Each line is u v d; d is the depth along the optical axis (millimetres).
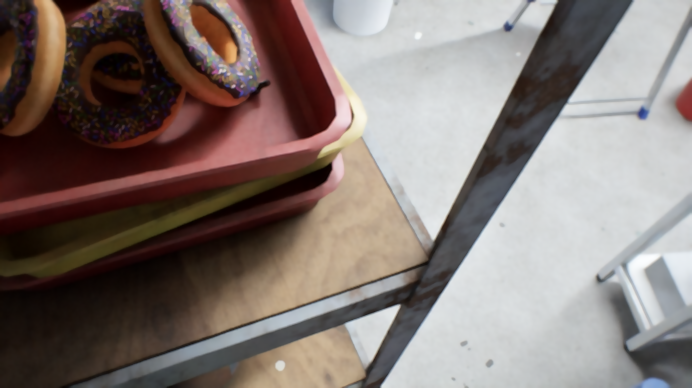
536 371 1732
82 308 442
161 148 411
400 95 2344
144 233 410
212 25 415
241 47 415
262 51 470
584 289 1889
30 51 349
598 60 2501
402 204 507
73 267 404
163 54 361
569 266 1935
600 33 249
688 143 2255
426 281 463
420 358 1742
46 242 417
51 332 430
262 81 431
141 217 383
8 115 364
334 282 461
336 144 424
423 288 477
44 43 354
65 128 418
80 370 415
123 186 342
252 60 420
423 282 462
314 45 416
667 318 1582
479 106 2326
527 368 1736
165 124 396
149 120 385
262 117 430
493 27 2598
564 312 1842
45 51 354
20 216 350
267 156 358
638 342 1710
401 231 490
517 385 1707
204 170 351
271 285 458
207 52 366
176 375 444
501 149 309
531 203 2071
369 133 551
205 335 433
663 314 1687
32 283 404
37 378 411
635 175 2158
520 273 1914
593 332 1808
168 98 387
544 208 2061
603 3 231
